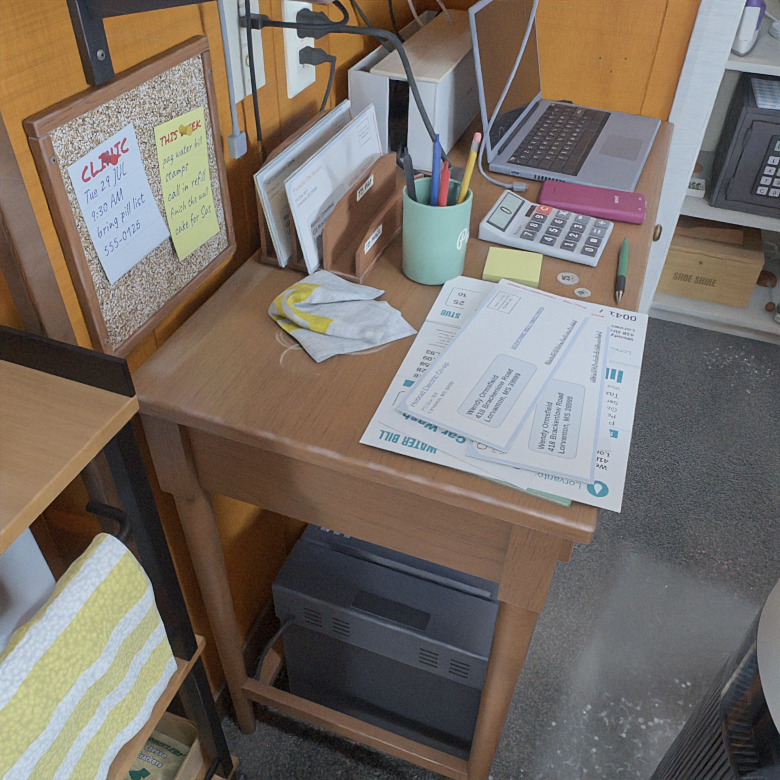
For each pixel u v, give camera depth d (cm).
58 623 46.0
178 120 67.3
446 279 79.5
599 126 112.7
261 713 117.8
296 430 62.4
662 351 193.3
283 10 81.7
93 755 51.7
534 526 57.1
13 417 54.1
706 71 112.9
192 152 70.6
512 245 86.0
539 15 117.2
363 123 88.0
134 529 63.5
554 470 58.4
